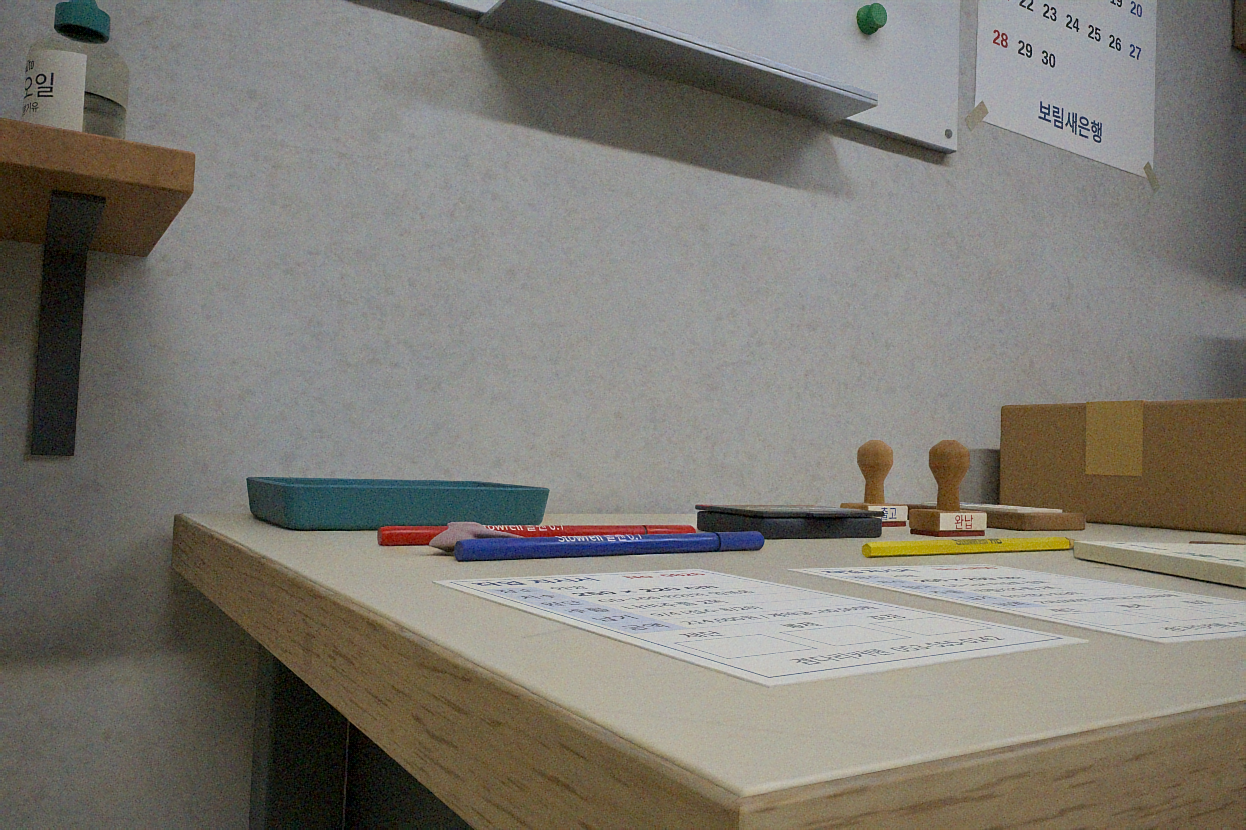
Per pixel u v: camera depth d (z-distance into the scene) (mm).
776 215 790
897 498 857
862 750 139
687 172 744
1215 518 720
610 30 654
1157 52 1090
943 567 393
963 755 139
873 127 835
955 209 905
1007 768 142
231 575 391
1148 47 1079
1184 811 166
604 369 702
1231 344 1160
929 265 885
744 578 332
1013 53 954
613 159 710
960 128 912
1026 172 962
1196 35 1134
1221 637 246
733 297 765
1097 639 239
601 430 699
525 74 674
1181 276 1105
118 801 533
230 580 392
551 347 680
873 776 129
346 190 606
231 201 571
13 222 468
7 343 511
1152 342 1072
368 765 498
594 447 696
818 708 162
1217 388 1141
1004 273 941
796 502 795
